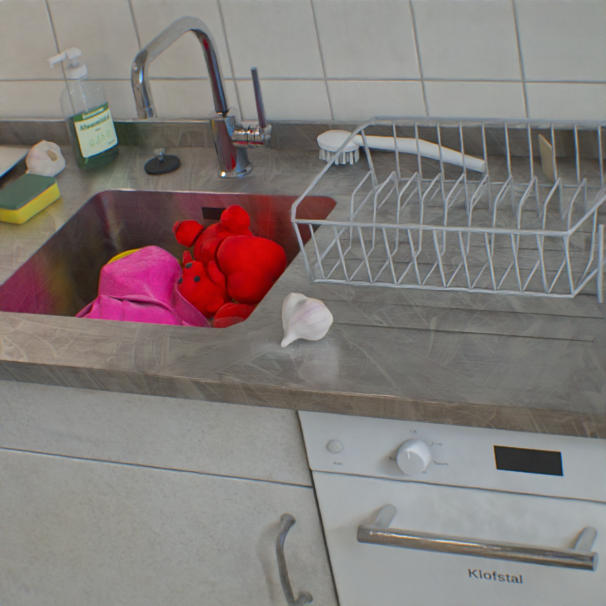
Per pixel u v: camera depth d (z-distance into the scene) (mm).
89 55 2500
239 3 2344
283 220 2326
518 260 2029
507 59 2221
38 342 2059
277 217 2328
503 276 1960
